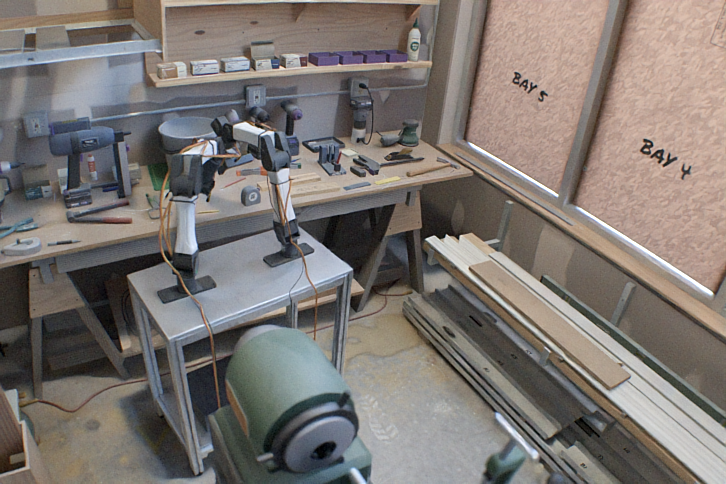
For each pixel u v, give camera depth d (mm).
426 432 2348
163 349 2628
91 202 2192
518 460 869
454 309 2881
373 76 2960
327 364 1169
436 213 3393
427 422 2397
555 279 2633
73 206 2155
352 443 1247
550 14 2456
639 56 2109
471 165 3010
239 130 1941
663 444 1690
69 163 2075
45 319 2472
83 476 1963
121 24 2116
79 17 2025
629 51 2144
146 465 2053
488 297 2384
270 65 2470
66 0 1990
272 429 1058
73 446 2074
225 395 2104
